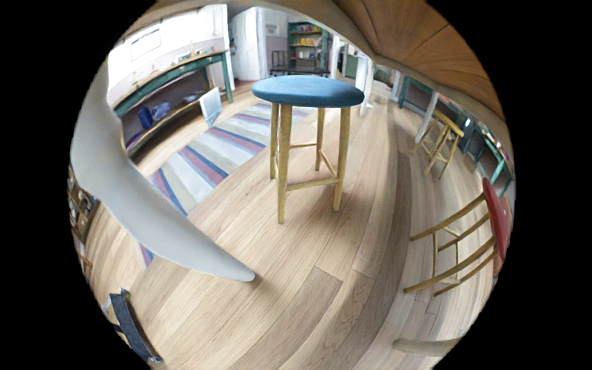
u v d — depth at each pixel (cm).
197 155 86.6
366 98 109.8
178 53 92.5
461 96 21.9
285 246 50.6
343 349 23.8
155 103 111.0
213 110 117.8
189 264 13.6
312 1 9.0
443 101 108.8
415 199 62.1
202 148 91.8
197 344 20.7
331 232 53.8
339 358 21.2
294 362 21.7
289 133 31.7
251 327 30.7
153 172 79.1
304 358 22.9
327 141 93.6
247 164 79.1
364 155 84.9
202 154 86.8
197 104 176.8
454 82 18.6
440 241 43.3
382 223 54.8
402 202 61.3
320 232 53.9
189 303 32.3
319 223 56.4
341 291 39.1
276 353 24.4
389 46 34.1
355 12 13.6
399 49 30.9
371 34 27.8
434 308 22.1
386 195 64.5
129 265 32.0
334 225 55.6
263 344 26.6
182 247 11.7
